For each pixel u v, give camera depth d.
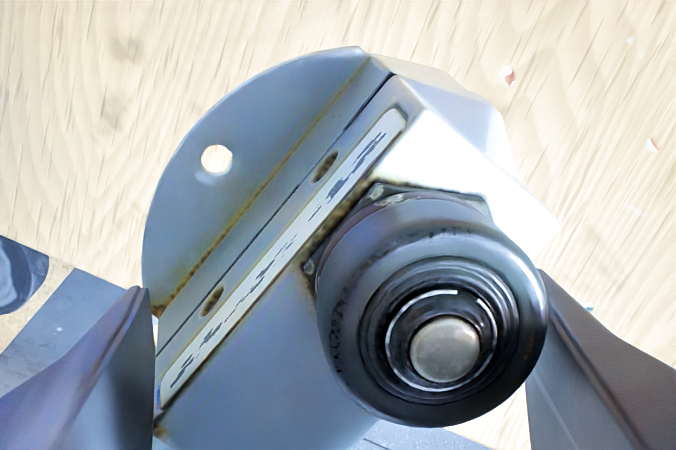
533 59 0.314
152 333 0.175
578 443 0.138
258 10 0.331
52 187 0.393
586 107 0.318
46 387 0.139
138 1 0.341
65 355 0.148
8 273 0.632
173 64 0.350
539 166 0.332
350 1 0.321
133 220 0.390
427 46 0.322
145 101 0.361
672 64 0.304
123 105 0.365
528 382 0.166
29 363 0.429
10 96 0.376
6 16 0.359
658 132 0.316
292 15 0.329
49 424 0.130
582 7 0.302
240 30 0.337
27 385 0.140
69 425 0.130
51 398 0.136
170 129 0.364
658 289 0.344
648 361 0.134
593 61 0.310
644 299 0.347
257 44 0.338
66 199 0.394
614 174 0.327
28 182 0.395
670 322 0.349
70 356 0.148
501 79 0.321
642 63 0.306
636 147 0.320
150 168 0.376
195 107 0.357
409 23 0.319
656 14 0.297
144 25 0.346
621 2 0.298
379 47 0.326
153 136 0.368
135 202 0.386
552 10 0.305
